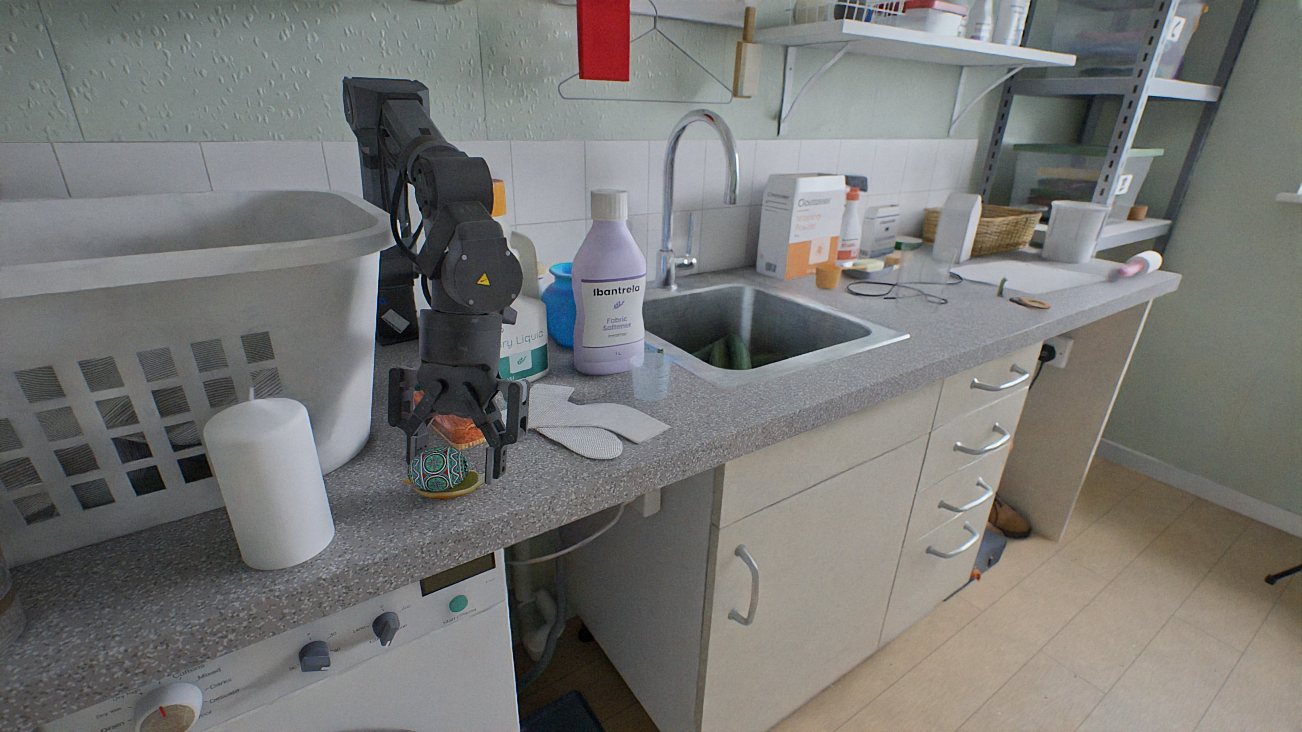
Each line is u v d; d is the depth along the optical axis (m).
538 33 1.019
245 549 0.479
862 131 1.566
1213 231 2.003
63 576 0.473
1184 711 1.375
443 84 0.963
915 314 1.162
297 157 0.881
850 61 1.455
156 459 0.502
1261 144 1.869
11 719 0.390
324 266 0.510
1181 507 2.108
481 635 0.686
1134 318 1.620
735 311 1.338
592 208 0.783
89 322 0.431
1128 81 1.579
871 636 1.287
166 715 0.488
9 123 0.712
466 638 0.674
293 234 0.762
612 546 1.149
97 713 0.477
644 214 1.262
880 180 1.669
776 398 0.803
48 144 0.732
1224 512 2.088
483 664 0.703
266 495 0.459
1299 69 1.772
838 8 1.187
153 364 0.541
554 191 1.129
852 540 1.078
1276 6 1.784
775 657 1.065
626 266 0.804
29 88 0.711
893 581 1.256
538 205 1.120
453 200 0.517
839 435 0.928
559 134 1.102
